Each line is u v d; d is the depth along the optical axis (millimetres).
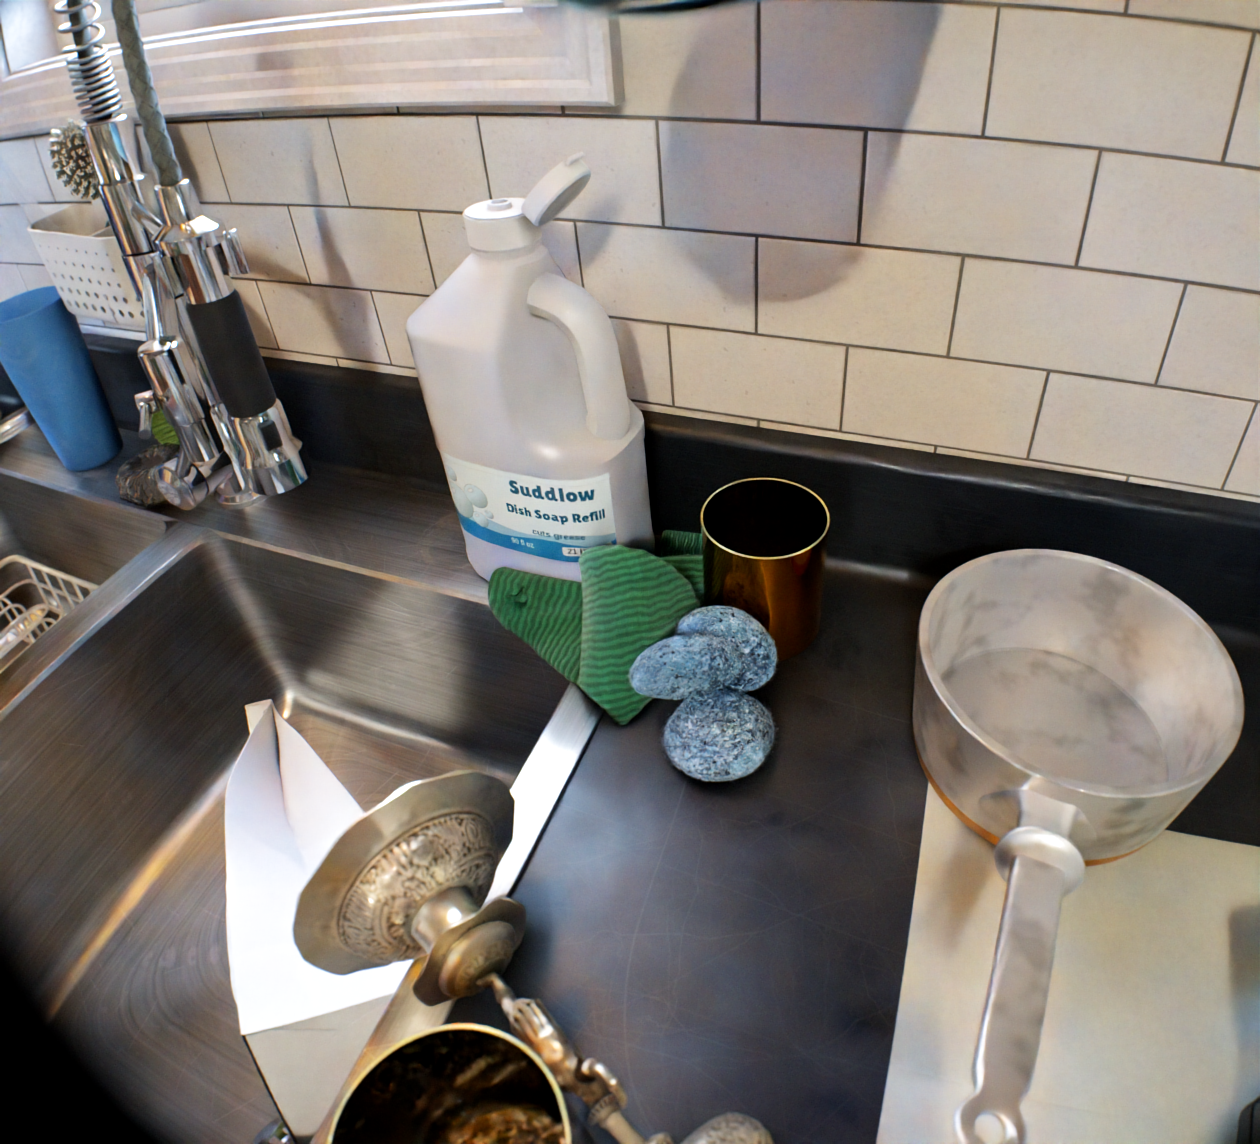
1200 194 376
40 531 726
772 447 523
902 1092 294
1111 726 436
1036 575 457
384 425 625
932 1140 278
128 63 327
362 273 571
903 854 383
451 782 312
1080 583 452
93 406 664
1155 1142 266
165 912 535
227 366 415
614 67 418
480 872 316
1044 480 481
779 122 423
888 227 437
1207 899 352
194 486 572
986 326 453
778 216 453
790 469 527
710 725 422
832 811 405
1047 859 299
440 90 448
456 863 303
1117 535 479
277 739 534
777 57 402
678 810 407
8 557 748
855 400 507
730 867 380
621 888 372
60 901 487
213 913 540
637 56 423
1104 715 443
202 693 615
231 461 608
